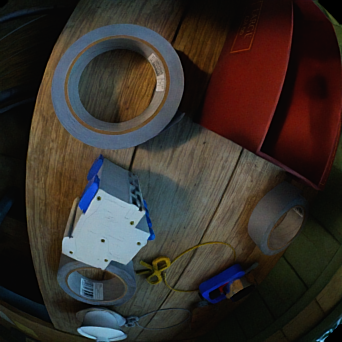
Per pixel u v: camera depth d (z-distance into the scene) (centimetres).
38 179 20.4
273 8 9.6
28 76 68.3
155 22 16.4
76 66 14.1
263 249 26.7
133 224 16.6
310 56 15.2
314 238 30.2
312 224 32.0
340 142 27.1
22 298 43.3
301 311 23.8
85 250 16.7
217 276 31.8
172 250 28.3
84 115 16.9
